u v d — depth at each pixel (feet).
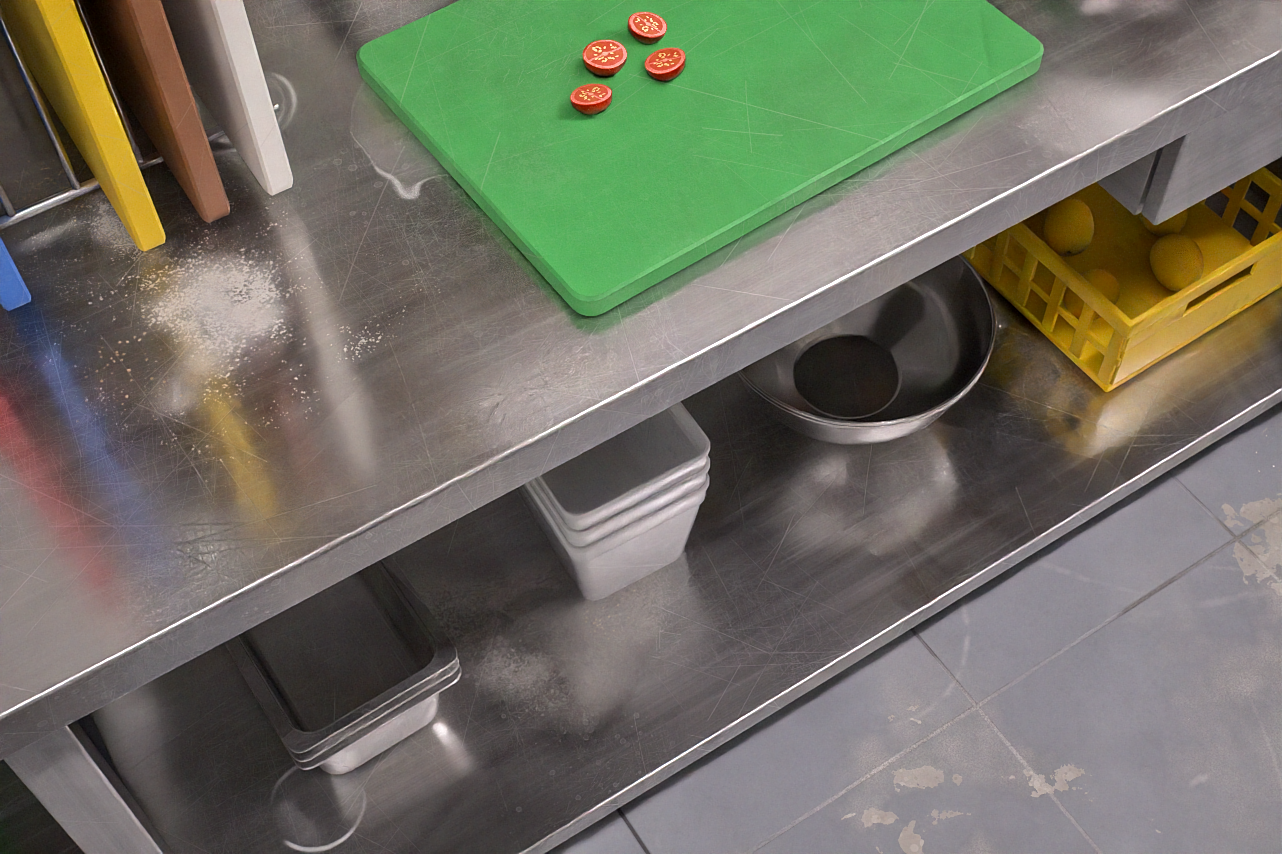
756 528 5.517
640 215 3.290
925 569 5.402
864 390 5.819
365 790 4.968
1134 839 5.491
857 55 3.572
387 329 3.197
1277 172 6.427
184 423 3.066
